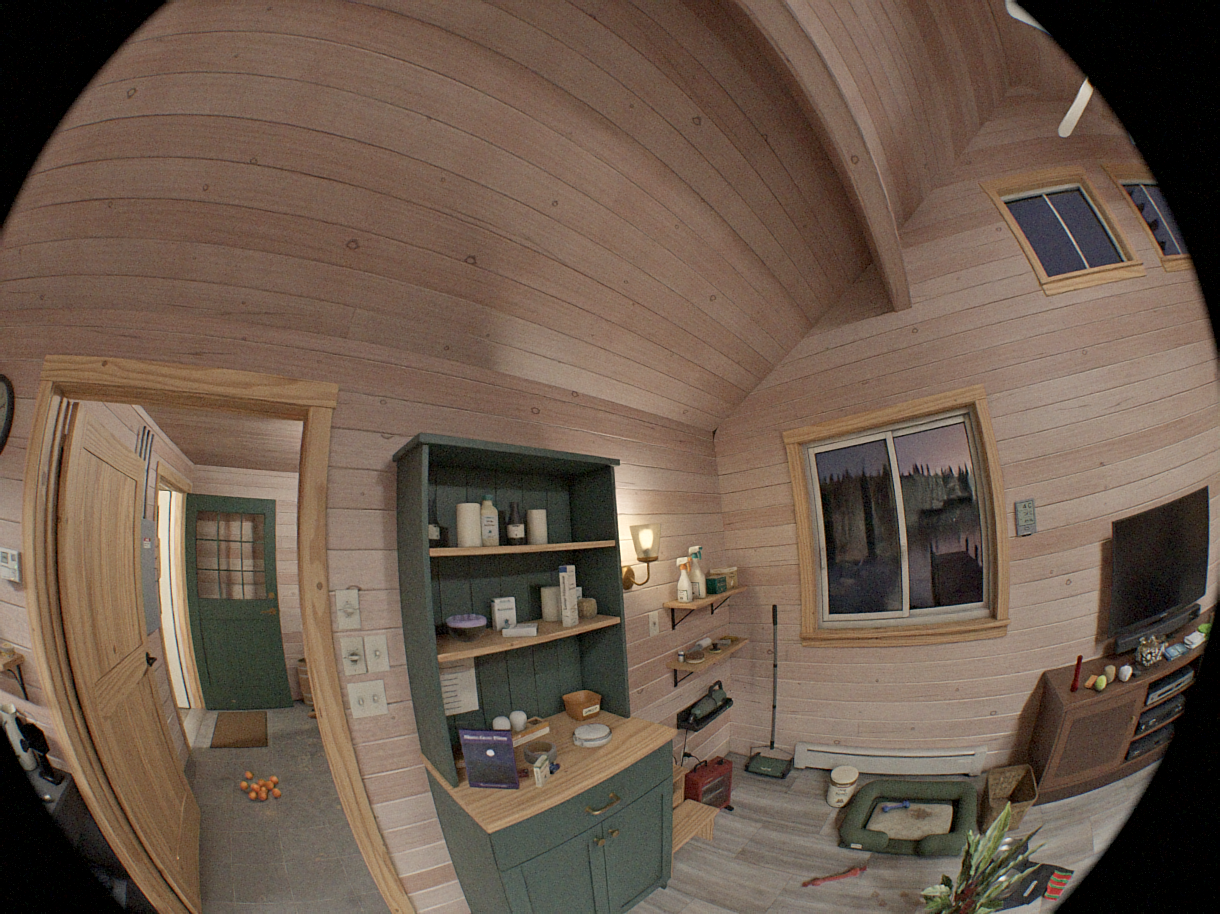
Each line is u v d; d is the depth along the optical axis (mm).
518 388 1491
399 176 735
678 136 896
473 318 1206
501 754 819
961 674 1194
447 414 1266
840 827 1009
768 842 1144
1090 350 691
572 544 1229
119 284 418
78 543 448
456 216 902
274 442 2262
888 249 1142
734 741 2115
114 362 469
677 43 610
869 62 625
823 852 946
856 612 1774
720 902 827
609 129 828
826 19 480
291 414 955
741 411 2351
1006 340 1121
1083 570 740
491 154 788
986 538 1281
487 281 1117
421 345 1198
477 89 616
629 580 1702
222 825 762
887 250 1150
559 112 744
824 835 1060
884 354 1679
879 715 1485
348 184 685
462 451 1050
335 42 341
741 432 2345
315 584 872
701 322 1645
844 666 1708
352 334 1041
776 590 2088
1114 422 604
